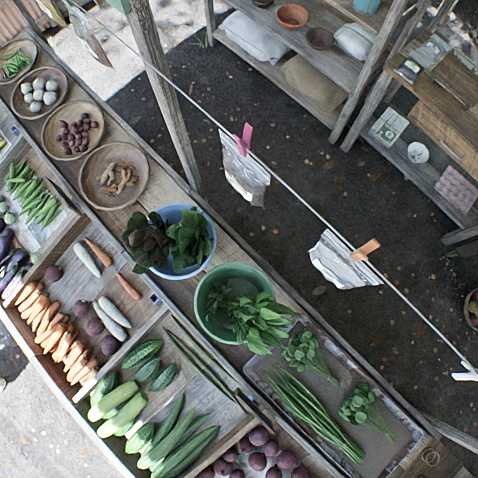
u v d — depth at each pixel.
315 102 1.987
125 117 2.210
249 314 0.817
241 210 2.037
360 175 2.083
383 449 0.890
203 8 2.449
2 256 1.172
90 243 1.173
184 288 1.036
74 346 1.126
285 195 2.056
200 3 2.464
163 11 2.450
